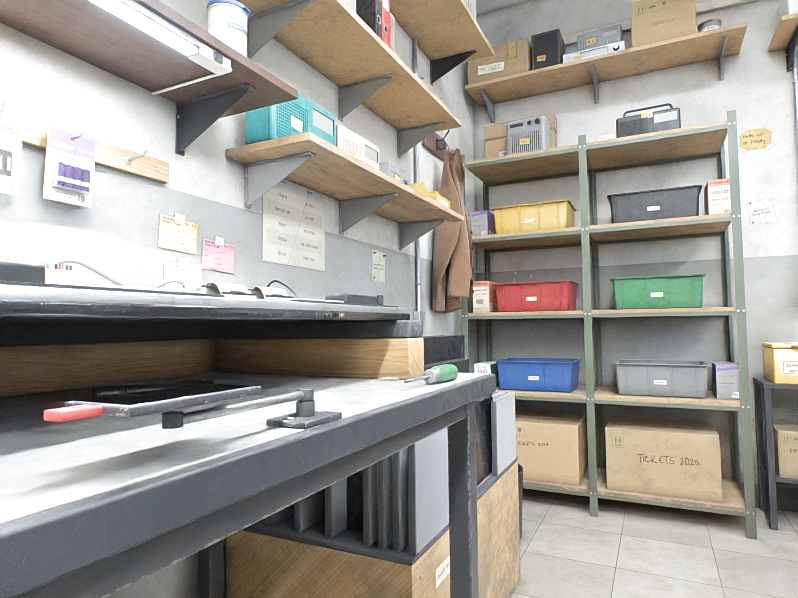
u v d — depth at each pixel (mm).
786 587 1738
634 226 2377
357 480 1196
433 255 2488
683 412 2638
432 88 2604
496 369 2835
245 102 1184
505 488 1680
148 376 897
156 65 1012
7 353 704
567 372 2547
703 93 2661
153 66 1016
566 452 2500
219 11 1079
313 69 1680
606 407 2799
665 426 2446
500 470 1636
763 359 2500
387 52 1586
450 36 2369
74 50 954
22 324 724
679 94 2709
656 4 2539
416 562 1061
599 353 2820
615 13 2866
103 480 307
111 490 292
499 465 1628
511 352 3040
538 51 2833
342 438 480
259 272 1417
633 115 2536
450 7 2153
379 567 1074
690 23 2473
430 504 1135
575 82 2880
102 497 277
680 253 2675
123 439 421
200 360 1001
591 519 2361
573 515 2413
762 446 2456
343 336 909
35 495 281
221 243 1291
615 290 2467
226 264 1305
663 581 1788
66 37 912
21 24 871
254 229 1405
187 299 479
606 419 2797
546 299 2609
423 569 1090
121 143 1060
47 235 924
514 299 2680
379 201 1730
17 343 716
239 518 406
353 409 558
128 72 1039
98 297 402
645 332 2731
